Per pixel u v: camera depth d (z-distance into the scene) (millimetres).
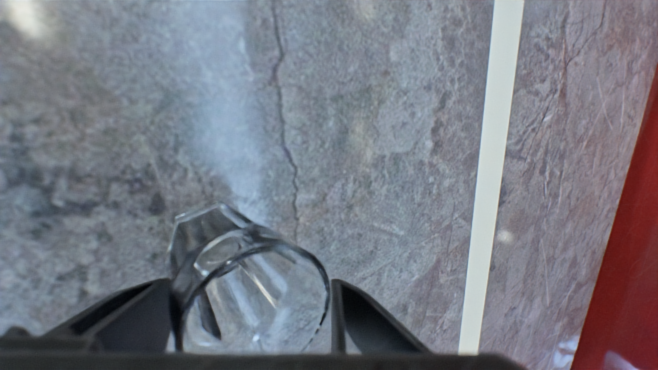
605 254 557
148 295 100
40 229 112
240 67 132
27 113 101
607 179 393
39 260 114
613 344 575
